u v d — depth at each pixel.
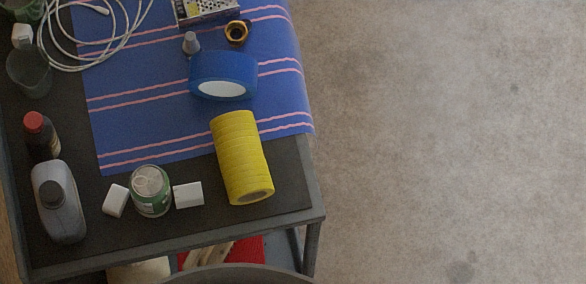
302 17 3.698
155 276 3.070
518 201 3.574
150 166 2.563
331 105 3.635
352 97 3.641
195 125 2.707
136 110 2.714
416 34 3.690
